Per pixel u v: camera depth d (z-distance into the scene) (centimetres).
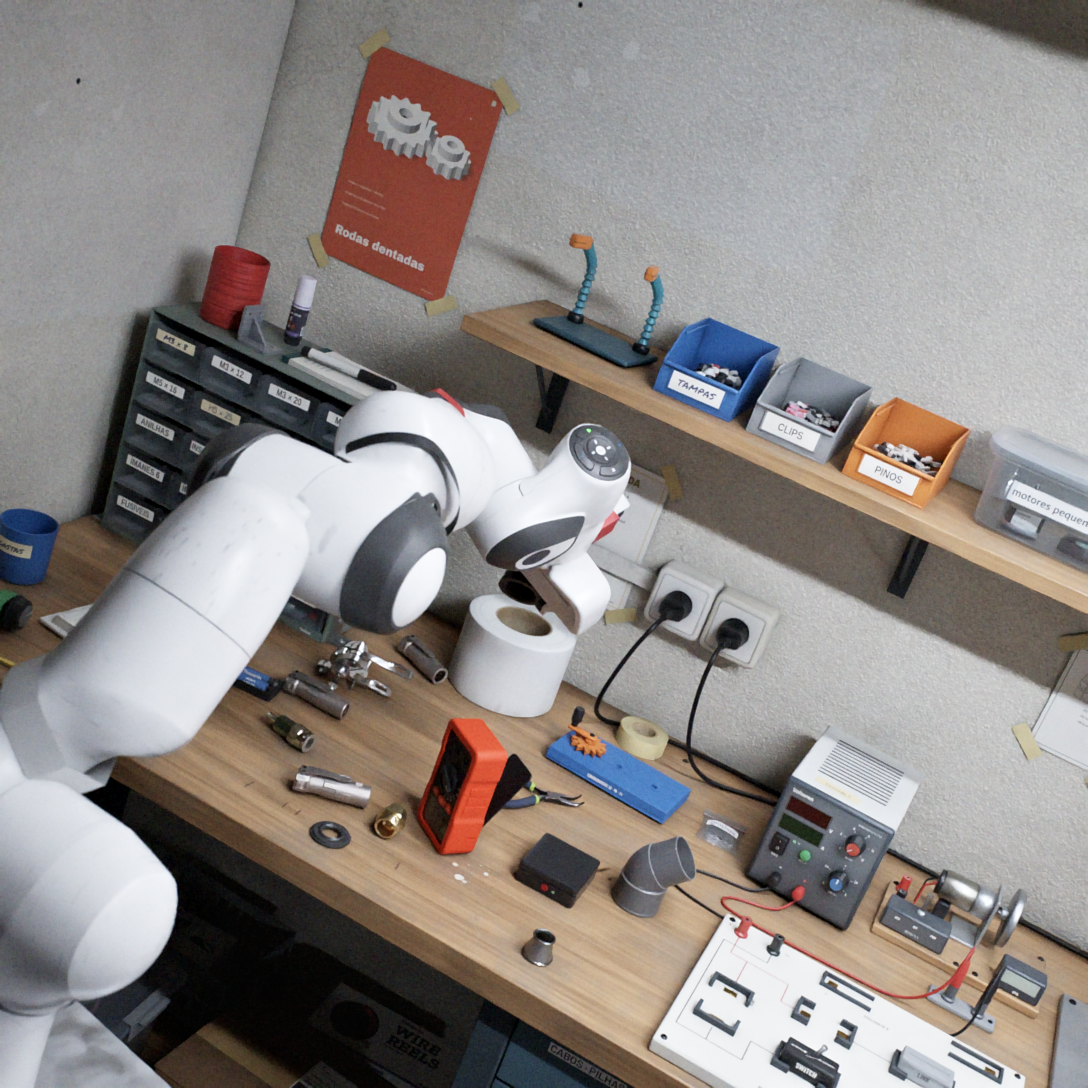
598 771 185.3
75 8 165.0
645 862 161.3
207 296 195.0
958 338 178.8
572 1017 143.7
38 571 183.9
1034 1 167.3
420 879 155.7
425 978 232.3
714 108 183.9
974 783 190.7
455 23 194.6
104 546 200.5
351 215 206.4
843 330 184.0
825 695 195.8
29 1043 99.8
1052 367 175.4
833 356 185.2
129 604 97.8
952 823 193.0
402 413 115.6
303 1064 201.3
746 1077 141.6
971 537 160.0
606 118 189.6
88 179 179.5
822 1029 152.6
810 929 172.2
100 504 212.7
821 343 185.4
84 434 201.7
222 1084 193.4
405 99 199.3
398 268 205.4
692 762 193.9
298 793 162.6
